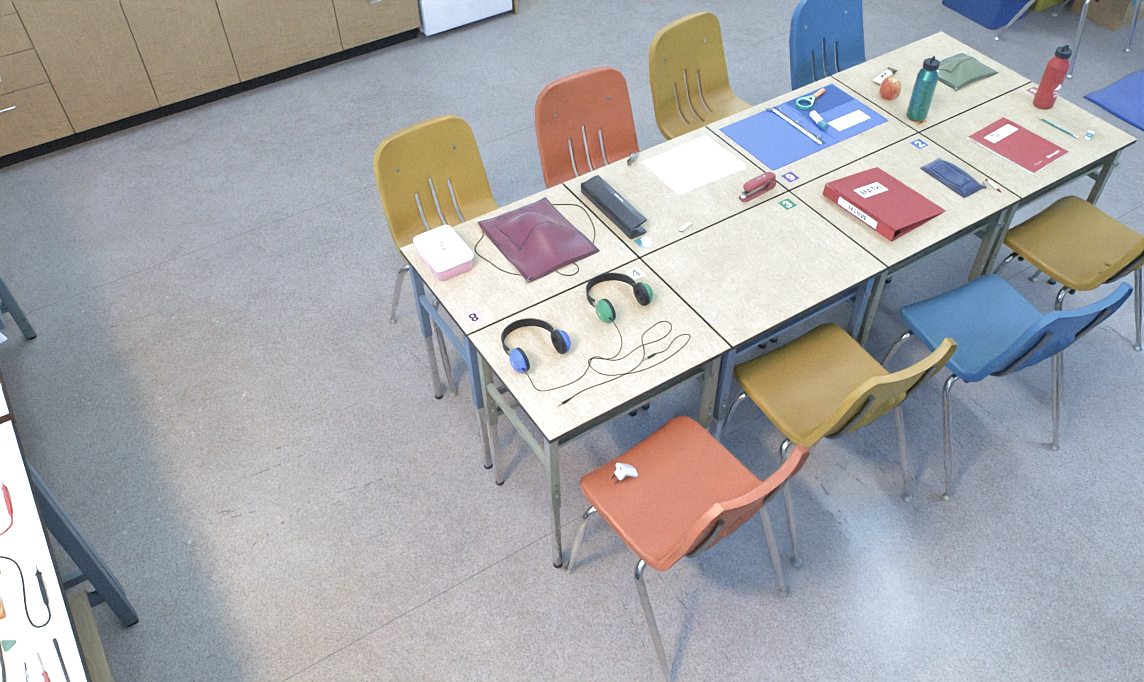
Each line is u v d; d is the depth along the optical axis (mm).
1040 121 3337
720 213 3011
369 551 2985
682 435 2717
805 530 3017
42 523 2022
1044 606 2828
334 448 3264
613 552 2972
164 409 3392
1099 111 4604
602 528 3032
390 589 2893
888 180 3102
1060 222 3352
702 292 2764
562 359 2590
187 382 3479
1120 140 3253
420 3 4976
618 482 2613
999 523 3026
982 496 3097
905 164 3175
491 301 2749
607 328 2669
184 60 4471
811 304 2724
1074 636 2762
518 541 3003
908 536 2998
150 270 3901
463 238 2943
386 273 3871
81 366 3540
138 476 3193
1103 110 4609
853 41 3991
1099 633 2768
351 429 3319
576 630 2794
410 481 3166
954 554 2952
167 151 4473
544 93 3337
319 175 4330
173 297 3789
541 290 2778
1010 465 3180
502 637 2782
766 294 2755
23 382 3489
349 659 2742
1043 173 3132
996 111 3383
